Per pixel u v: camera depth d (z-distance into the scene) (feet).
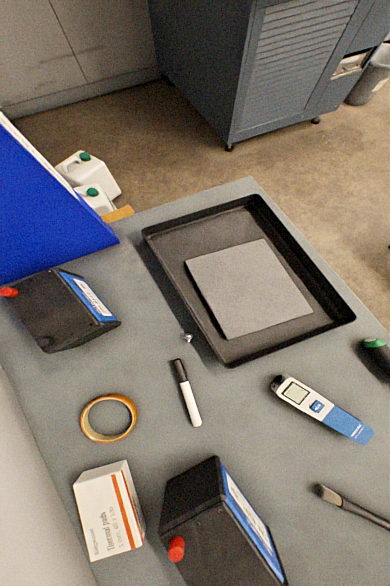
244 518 0.778
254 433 1.008
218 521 0.721
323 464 0.979
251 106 3.545
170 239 1.235
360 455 0.988
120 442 0.997
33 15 3.488
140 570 0.885
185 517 0.738
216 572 0.688
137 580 0.877
